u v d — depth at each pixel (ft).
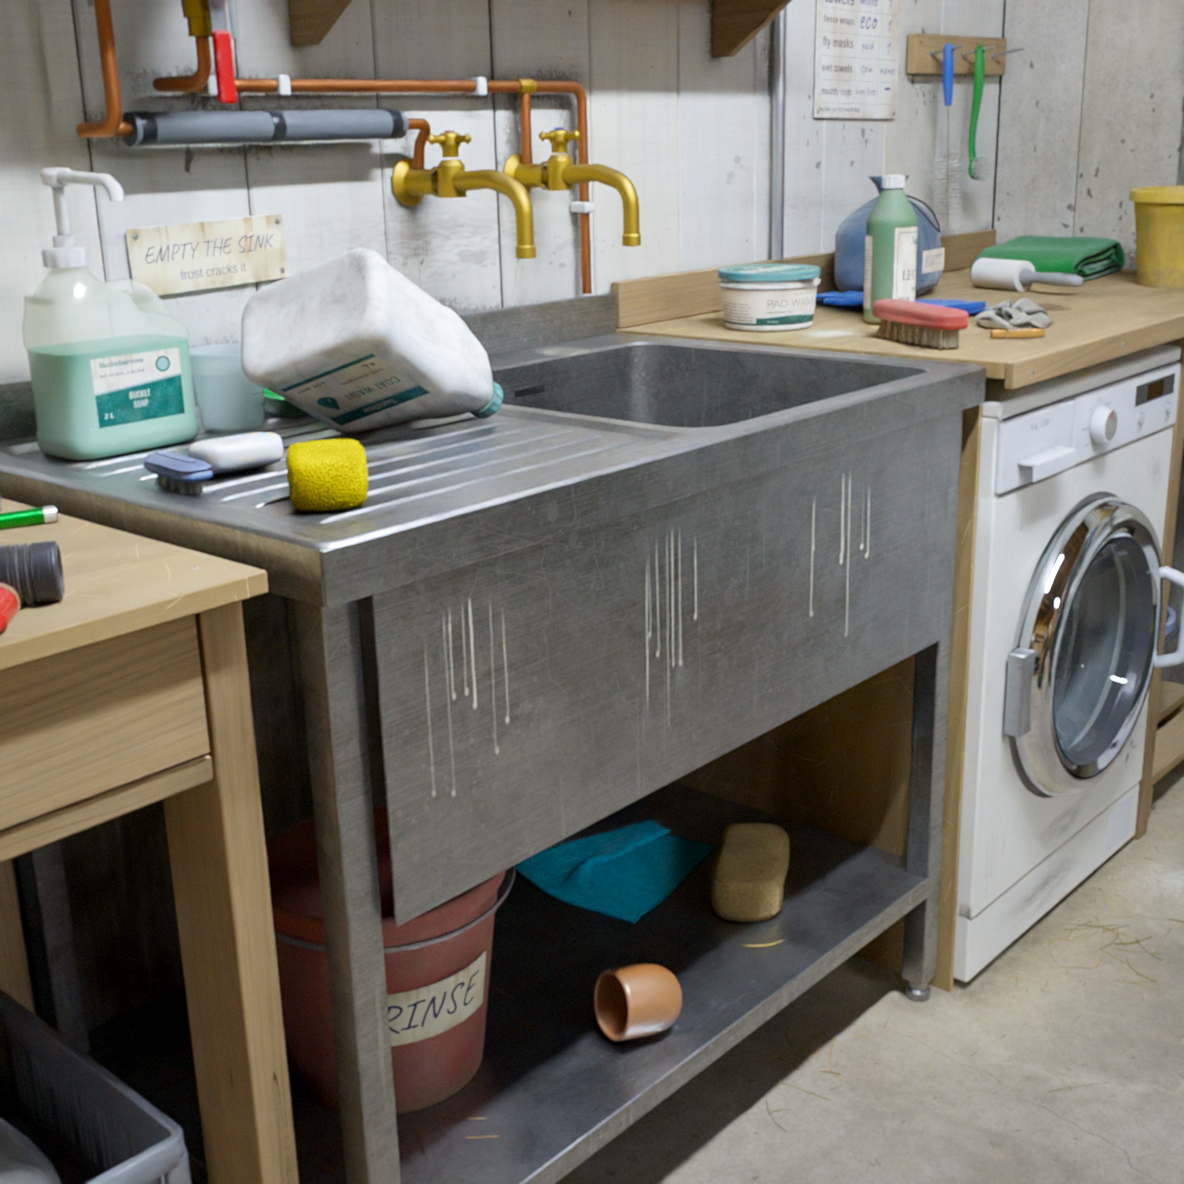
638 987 5.482
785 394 6.636
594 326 7.243
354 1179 4.350
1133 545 7.282
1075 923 7.594
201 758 3.815
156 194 5.420
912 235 7.116
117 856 5.799
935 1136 6.032
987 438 6.261
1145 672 7.641
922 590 6.082
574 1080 5.365
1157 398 7.435
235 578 3.660
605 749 4.683
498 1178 4.874
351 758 3.950
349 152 6.033
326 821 4.003
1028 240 9.479
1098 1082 6.343
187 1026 5.754
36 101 5.024
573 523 4.345
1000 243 10.207
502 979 6.015
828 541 5.466
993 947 7.165
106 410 4.795
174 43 5.368
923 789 6.630
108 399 4.794
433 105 6.320
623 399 7.052
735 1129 6.104
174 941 6.078
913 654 6.701
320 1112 5.227
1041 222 9.983
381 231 6.228
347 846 3.996
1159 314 7.385
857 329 7.144
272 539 3.788
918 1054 6.563
